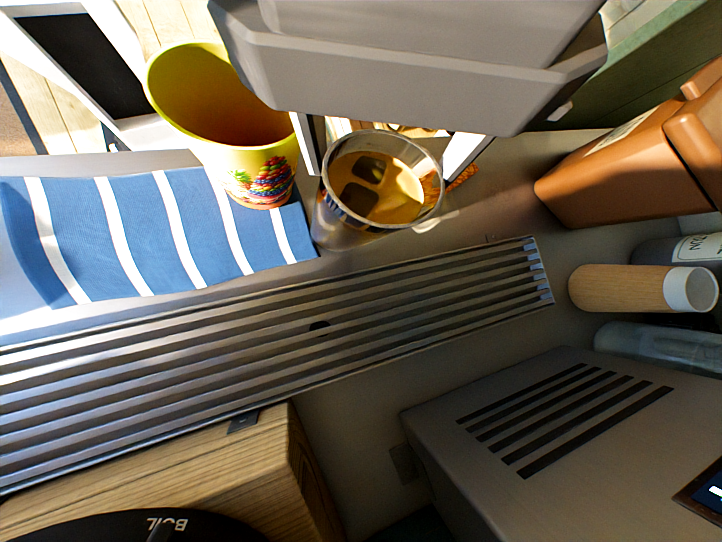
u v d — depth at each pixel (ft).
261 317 0.743
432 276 0.921
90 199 0.689
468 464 0.644
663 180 0.817
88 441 0.658
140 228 0.721
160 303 0.730
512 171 1.151
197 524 0.427
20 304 0.641
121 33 1.049
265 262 0.815
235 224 0.795
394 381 0.934
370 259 0.927
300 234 0.852
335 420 0.863
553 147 1.237
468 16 0.185
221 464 0.540
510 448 0.666
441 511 0.841
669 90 1.166
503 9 0.179
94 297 0.682
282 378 0.807
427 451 0.727
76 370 0.658
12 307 0.636
